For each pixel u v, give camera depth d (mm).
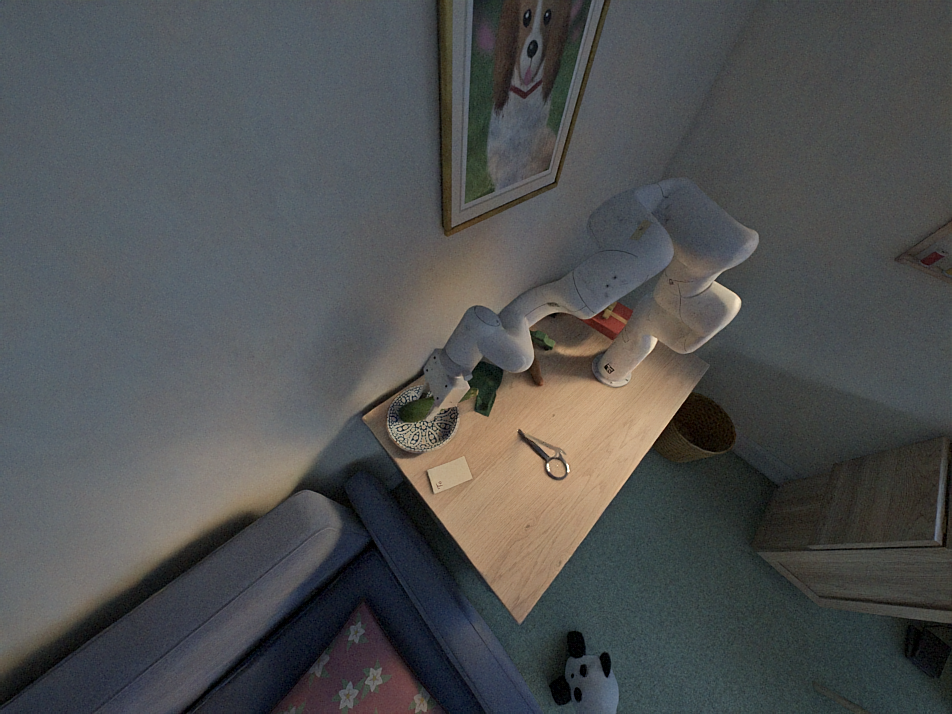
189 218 328
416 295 679
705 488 1606
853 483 1206
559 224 930
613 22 557
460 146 483
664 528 1481
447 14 348
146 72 249
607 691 952
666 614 1289
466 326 524
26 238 261
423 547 885
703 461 1690
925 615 990
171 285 355
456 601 805
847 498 1178
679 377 970
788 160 1005
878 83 811
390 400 850
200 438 525
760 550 1380
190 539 685
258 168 341
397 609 903
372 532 888
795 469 1543
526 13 416
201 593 579
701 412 1687
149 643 535
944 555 864
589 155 794
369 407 856
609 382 927
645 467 1647
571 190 847
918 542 887
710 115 1083
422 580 816
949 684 1221
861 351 1123
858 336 1107
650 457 1681
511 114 511
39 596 505
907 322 1001
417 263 615
